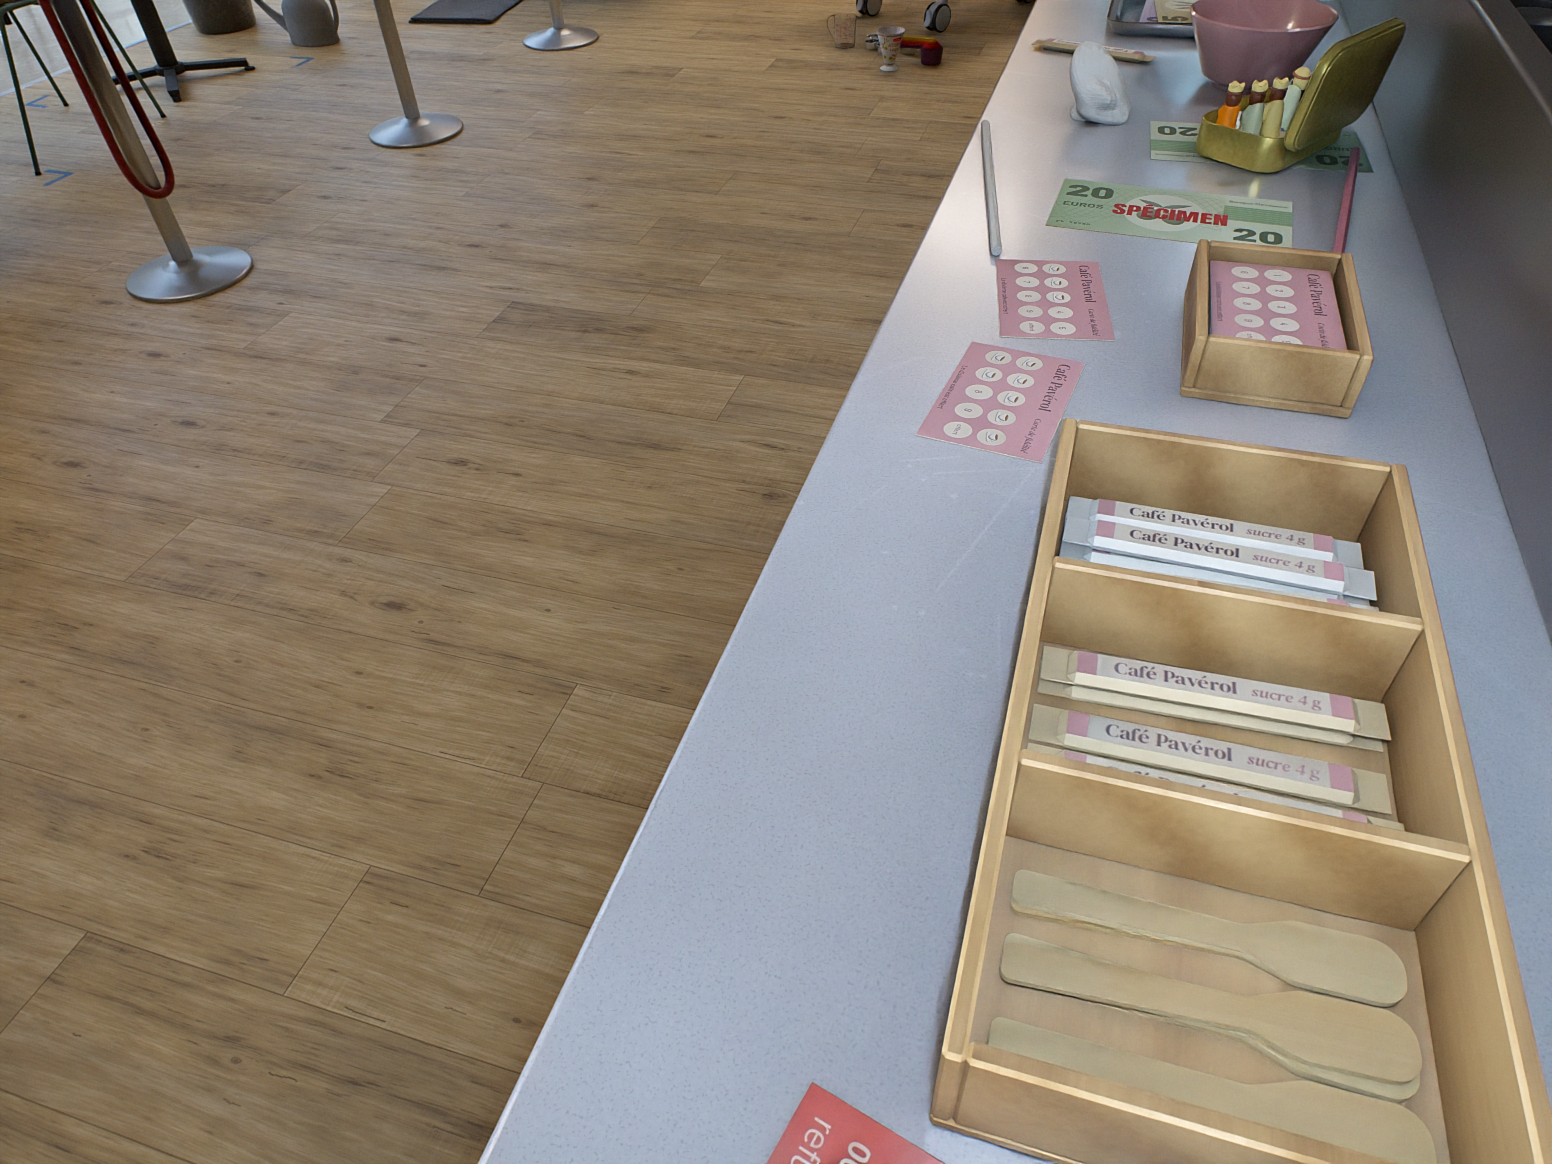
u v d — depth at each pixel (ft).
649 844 0.945
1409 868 0.788
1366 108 2.097
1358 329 1.401
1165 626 1.029
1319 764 0.945
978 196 2.010
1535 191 1.344
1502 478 1.278
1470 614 1.131
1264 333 1.443
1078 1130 0.686
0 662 5.498
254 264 9.040
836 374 7.399
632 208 9.696
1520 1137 0.635
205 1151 3.659
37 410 7.361
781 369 7.472
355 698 5.232
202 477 6.694
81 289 8.777
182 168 10.818
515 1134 0.763
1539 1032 0.796
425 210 9.807
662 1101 0.778
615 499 6.390
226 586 5.896
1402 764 0.932
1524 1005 0.681
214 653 5.500
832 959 0.857
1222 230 1.861
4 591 5.922
